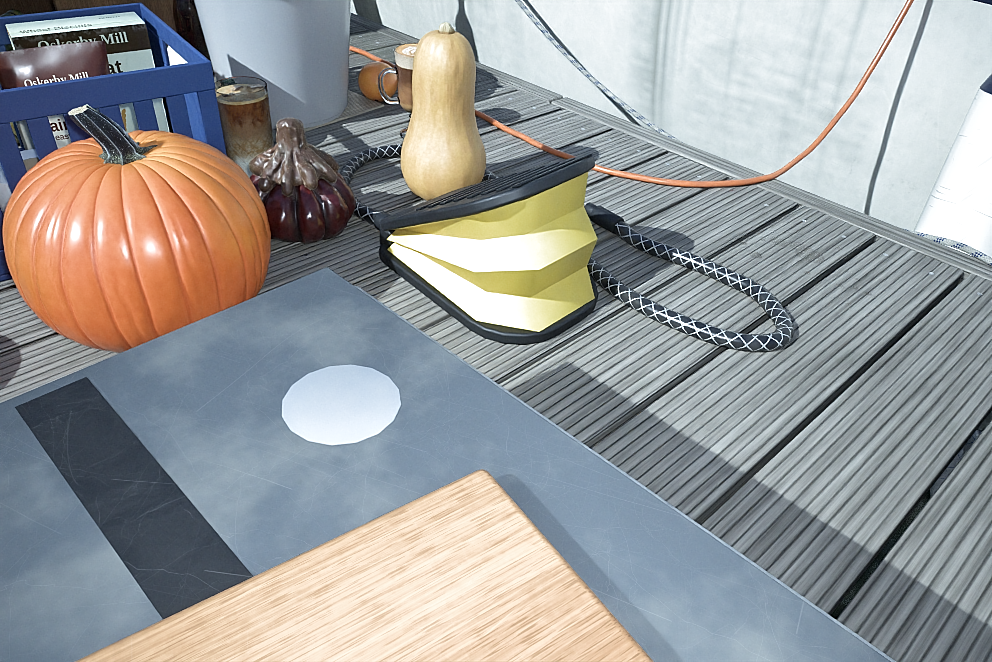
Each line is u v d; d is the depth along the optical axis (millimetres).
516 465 413
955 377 842
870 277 1003
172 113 917
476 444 424
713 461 721
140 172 727
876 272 1014
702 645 333
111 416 428
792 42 1454
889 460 734
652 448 731
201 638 306
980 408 802
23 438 412
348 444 420
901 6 1301
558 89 1961
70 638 322
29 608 332
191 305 745
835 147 1509
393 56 1649
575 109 1443
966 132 1216
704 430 755
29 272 711
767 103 1557
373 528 353
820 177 1574
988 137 1179
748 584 359
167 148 765
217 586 345
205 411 435
